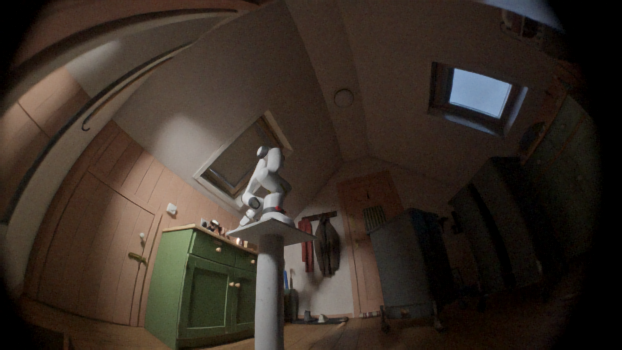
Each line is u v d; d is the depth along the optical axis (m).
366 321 1.365
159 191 1.107
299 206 2.770
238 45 1.138
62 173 0.358
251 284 1.240
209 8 0.443
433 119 1.525
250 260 1.326
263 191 2.108
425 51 1.024
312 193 2.855
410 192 2.268
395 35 1.093
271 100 1.622
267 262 0.695
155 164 1.111
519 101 0.607
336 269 2.127
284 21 1.243
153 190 1.056
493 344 0.181
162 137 1.096
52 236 0.283
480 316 0.449
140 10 0.149
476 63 0.736
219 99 1.285
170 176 1.240
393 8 0.874
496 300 0.497
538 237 0.285
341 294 1.903
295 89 1.740
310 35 1.426
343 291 1.917
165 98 0.983
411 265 0.907
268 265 0.687
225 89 1.275
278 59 1.437
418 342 0.534
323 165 2.715
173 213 1.166
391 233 1.145
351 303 1.785
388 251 1.125
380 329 0.981
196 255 0.860
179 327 0.561
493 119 1.025
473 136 1.247
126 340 0.353
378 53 1.376
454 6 0.514
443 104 1.436
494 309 0.413
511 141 0.865
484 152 1.236
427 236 0.977
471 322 0.450
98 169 0.646
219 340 0.768
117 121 0.787
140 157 0.981
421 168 2.257
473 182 0.765
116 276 0.593
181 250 0.848
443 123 1.463
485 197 0.660
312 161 2.487
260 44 1.248
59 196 0.370
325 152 2.602
